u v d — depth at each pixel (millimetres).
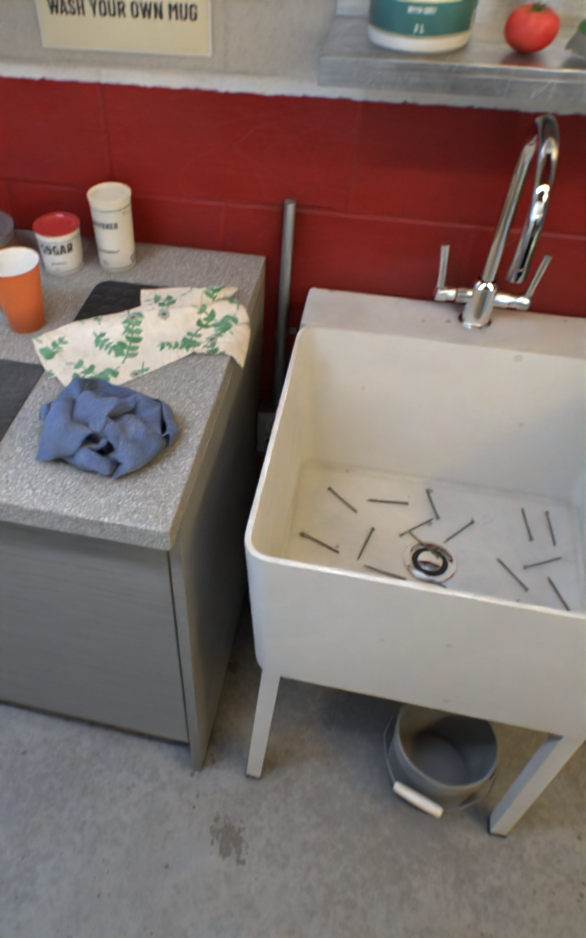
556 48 843
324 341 1195
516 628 851
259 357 1369
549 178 824
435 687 1023
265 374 1437
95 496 875
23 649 1282
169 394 999
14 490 885
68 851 1437
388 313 1199
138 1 991
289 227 1164
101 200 1120
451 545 1252
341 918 1347
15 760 1562
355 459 1360
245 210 1187
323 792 1502
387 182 1097
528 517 1290
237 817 1472
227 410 1102
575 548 1242
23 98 1137
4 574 1091
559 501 1309
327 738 1578
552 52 834
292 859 1417
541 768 1174
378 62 836
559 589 1187
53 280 1201
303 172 1117
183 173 1165
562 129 987
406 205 1117
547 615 814
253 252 1241
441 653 941
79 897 1381
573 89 809
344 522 1292
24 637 1243
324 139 1073
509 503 1313
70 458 898
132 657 1199
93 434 899
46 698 1432
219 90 1057
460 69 821
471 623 866
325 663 1047
